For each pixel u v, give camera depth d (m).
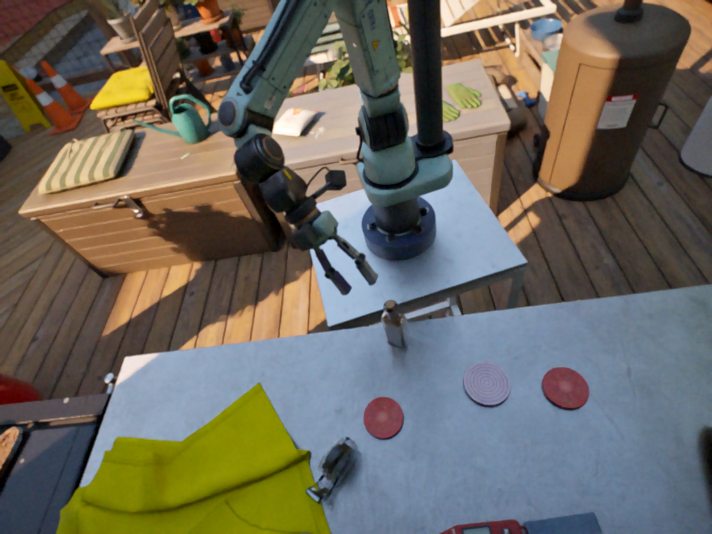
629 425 0.585
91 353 2.023
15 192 3.172
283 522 0.587
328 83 2.263
